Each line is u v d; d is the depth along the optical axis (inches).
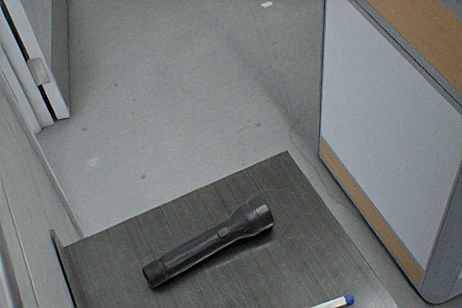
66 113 86.79
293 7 100.15
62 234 33.49
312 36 95.27
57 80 83.76
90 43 98.14
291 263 27.45
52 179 40.83
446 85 46.67
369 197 69.16
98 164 82.05
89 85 91.94
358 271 26.96
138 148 83.32
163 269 26.67
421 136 53.21
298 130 83.26
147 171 80.68
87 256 28.46
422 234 60.32
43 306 18.25
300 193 29.83
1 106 30.18
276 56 92.97
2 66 76.57
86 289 27.38
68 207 43.48
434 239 58.36
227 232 27.27
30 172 30.60
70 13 103.52
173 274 26.88
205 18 100.01
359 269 27.01
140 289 27.18
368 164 65.93
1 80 33.75
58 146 84.63
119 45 97.30
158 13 101.76
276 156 31.39
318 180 77.72
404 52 50.43
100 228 75.53
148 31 98.98
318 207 29.23
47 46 81.91
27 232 21.27
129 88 90.90
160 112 87.31
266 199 29.75
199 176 79.52
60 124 87.26
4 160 23.16
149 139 84.21
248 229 27.52
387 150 60.39
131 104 88.75
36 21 78.31
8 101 34.92
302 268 27.25
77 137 85.43
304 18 98.17
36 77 80.45
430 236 58.89
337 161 74.09
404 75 51.94
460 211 52.23
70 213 44.02
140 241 28.76
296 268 27.27
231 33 97.15
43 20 82.63
